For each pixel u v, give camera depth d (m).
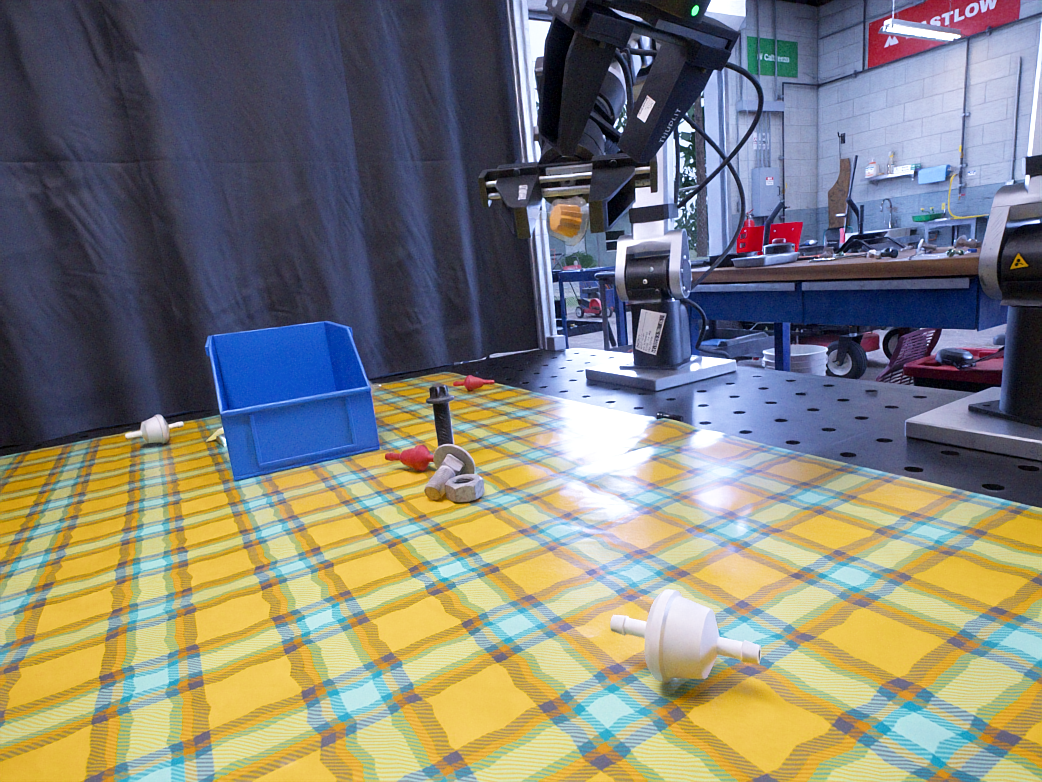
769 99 7.578
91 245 0.889
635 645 0.293
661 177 0.833
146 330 0.948
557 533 0.419
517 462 0.570
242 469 0.602
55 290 0.881
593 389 0.852
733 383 0.809
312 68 1.015
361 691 0.280
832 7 7.654
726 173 7.240
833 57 7.757
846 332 3.901
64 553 0.469
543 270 1.236
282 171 1.008
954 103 6.761
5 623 0.372
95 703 0.290
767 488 0.458
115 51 0.878
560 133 0.398
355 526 0.462
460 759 0.236
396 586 0.369
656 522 0.419
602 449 0.583
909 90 7.106
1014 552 0.341
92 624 0.362
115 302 0.913
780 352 2.532
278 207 1.014
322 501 0.523
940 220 6.582
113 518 0.533
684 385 0.821
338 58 1.041
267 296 1.035
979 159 6.664
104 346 0.915
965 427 0.502
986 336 4.923
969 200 6.812
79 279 0.891
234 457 0.598
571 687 0.268
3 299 0.837
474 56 1.159
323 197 1.044
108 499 0.587
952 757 0.217
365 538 0.442
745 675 0.266
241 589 0.382
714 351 0.950
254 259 1.016
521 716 0.255
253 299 1.022
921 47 6.922
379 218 1.107
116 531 0.502
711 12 6.484
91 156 0.883
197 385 0.978
